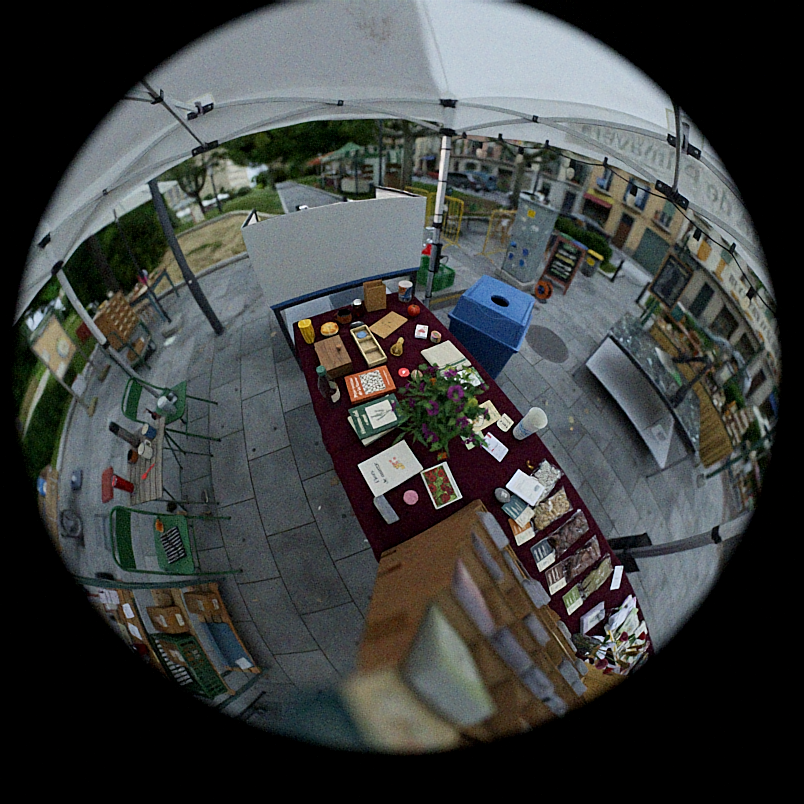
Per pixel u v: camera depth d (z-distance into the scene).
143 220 2.809
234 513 1.104
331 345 1.020
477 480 0.719
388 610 0.150
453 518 0.563
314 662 0.479
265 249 1.011
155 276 2.149
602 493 1.176
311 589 0.866
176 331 2.311
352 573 0.969
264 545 1.007
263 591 0.788
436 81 0.552
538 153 4.809
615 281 4.396
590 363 1.802
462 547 0.288
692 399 0.915
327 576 0.940
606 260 4.523
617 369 1.768
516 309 1.263
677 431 1.379
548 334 2.382
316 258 1.220
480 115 0.711
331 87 0.521
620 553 0.653
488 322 1.229
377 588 0.238
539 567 0.480
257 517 1.122
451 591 0.165
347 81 0.494
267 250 1.022
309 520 1.166
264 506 1.181
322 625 0.702
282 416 1.632
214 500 1.128
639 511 0.960
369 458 0.771
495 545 0.365
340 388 0.958
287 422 1.602
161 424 0.874
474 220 5.765
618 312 3.094
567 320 2.630
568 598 0.360
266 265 1.084
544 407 1.736
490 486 0.702
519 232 2.543
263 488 1.260
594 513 1.086
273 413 1.642
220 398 1.688
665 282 1.193
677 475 1.016
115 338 1.250
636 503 1.021
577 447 1.473
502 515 0.630
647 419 1.341
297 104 0.545
